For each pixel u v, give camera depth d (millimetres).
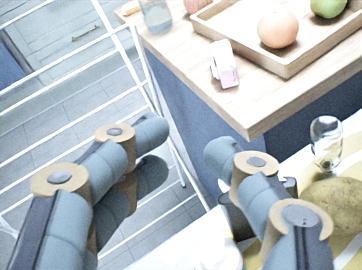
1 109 2168
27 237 73
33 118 2369
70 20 2081
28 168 2023
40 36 2047
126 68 2477
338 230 392
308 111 608
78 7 2061
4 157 2162
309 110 607
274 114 564
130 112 2116
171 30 831
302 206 94
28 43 2035
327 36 595
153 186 130
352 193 383
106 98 2290
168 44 791
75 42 2171
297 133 630
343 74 596
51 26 2046
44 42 2071
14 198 1883
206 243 417
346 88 626
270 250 92
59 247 69
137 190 124
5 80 1976
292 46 648
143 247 1462
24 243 72
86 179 89
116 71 2487
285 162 520
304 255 78
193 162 1457
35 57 2094
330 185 399
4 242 1688
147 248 1454
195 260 429
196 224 491
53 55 2149
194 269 447
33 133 2249
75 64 2251
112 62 2434
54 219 75
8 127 2328
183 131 1254
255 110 569
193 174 1652
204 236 475
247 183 108
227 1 804
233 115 576
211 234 474
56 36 2085
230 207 395
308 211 92
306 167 503
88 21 2129
